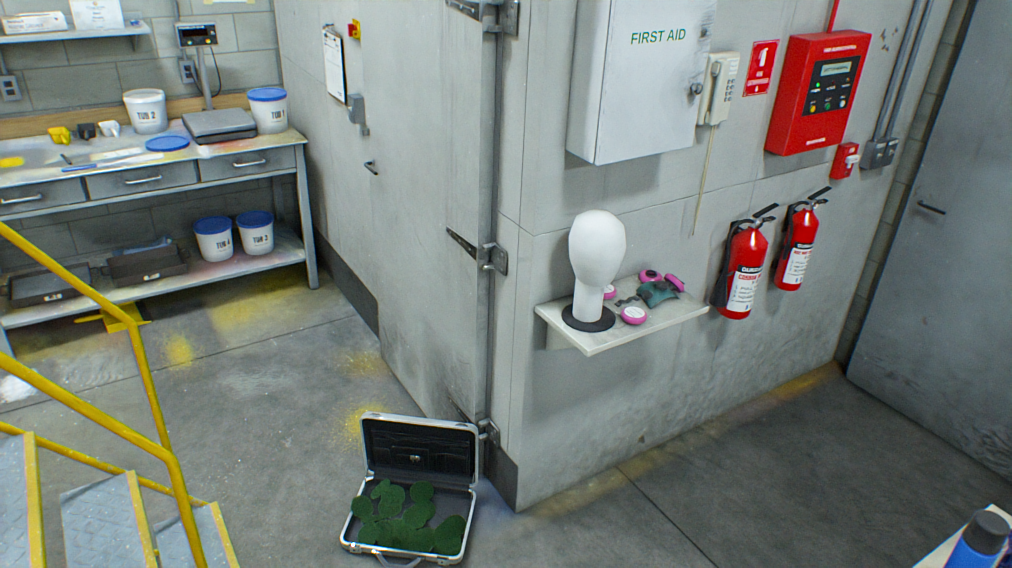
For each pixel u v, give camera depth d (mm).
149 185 3272
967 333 2945
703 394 3063
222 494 2693
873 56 2625
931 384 3135
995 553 1461
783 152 2435
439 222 2498
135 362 3365
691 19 1835
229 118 3557
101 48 3465
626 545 2578
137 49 3552
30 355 3372
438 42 2179
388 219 2929
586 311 2116
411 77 2406
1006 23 2553
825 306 3328
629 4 1702
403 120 2552
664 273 2515
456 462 2685
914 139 3036
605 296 2243
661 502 2765
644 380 2756
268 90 3645
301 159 3619
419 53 2310
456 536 2507
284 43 3799
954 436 3101
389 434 2650
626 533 2626
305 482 2766
